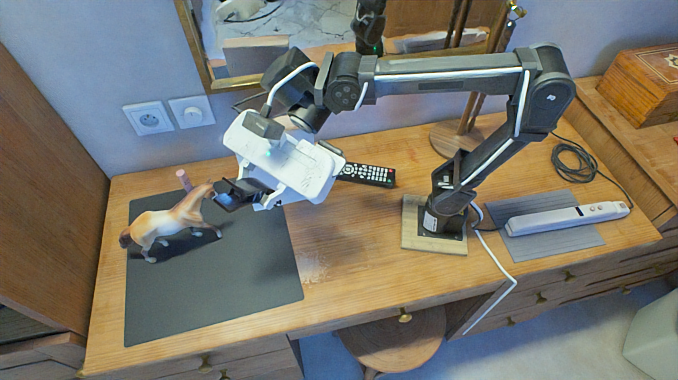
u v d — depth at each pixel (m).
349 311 0.725
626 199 0.890
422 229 0.816
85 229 0.770
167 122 0.819
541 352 1.399
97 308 0.720
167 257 0.785
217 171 0.926
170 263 0.777
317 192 0.535
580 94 1.002
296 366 1.066
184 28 0.640
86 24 0.624
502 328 1.452
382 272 0.774
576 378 1.345
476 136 0.985
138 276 0.759
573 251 0.806
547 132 0.543
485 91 0.505
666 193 0.815
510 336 1.434
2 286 0.521
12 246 0.556
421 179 0.919
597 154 1.002
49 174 0.681
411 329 1.008
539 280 0.928
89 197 0.809
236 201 0.545
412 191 0.897
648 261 1.138
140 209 0.855
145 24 0.649
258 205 0.842
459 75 0.472
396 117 0.992
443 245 0.799
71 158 0.765
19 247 0.570
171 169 0.928
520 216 0.806
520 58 0.472
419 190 0.899
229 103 0.829
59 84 0.697
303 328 0.717
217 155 0.950
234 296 0.737
